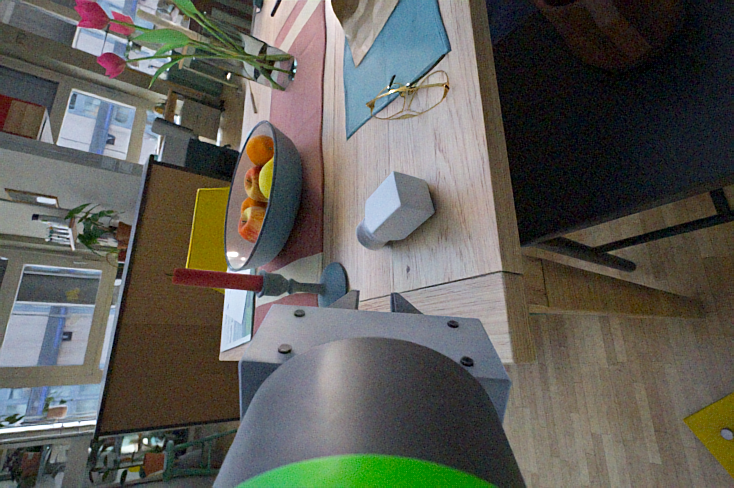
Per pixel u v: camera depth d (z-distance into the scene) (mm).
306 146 722
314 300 588
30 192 3222
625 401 857
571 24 455
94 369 4620
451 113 400
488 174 345
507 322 304
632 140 513
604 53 483
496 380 162
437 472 81
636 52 441
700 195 806
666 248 841
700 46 467
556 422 974
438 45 436
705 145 447
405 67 486
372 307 460
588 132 566
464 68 395
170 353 1563
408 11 502
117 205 3533
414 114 454
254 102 1087
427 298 384
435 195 400
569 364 971
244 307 857
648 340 840
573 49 512
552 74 632
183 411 1609
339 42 677
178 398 1594
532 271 417
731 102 433
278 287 485
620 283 552
